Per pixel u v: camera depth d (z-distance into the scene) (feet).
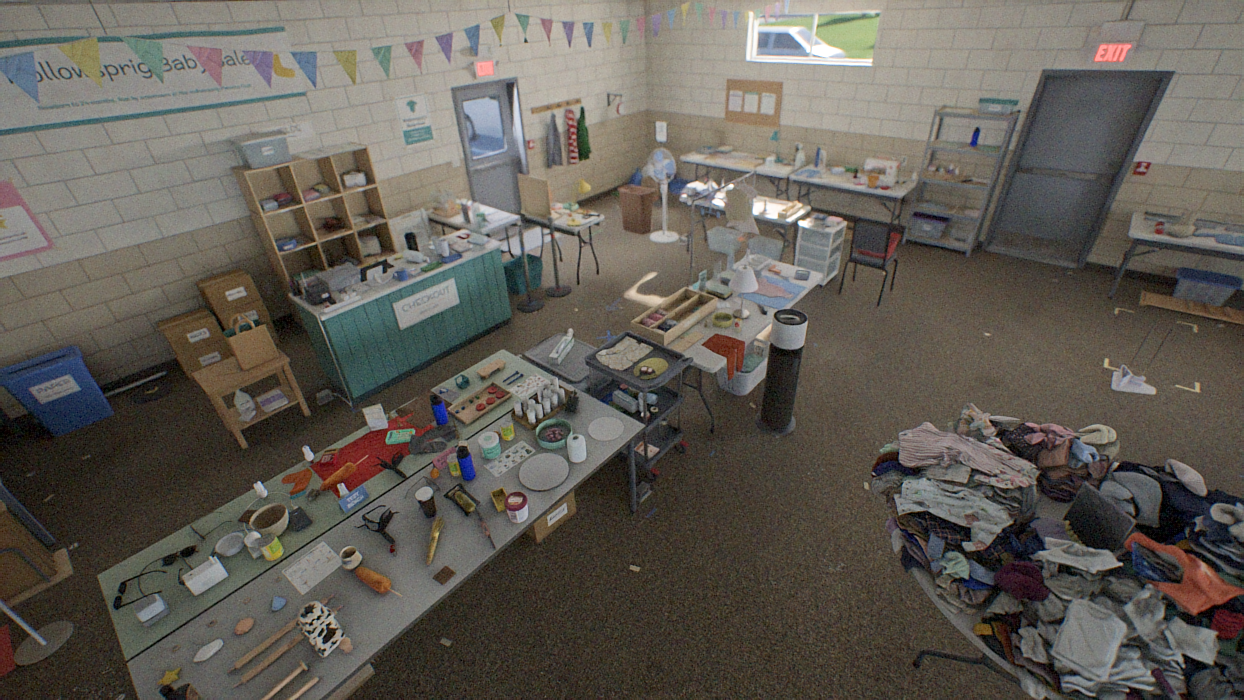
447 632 9.719
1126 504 7.558
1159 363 15.460
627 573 10.583
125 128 14.866
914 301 19.094
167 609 7.611
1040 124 20.021
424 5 19.735
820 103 24.388
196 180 16.362
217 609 7.661
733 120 27.518
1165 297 18.318
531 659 9.255
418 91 20.590
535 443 10.290
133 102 14.790
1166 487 7.837
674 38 27.755
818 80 24.026
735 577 10.400
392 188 21.058
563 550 11.093
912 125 22.337
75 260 14.969
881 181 22.396
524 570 10.734
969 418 9.229
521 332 18.459
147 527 12.041
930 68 21.098
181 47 15.144
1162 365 15.376
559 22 24.413
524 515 8.708
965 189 22.054
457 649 9.452
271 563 8.261
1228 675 6.027
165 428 14.932
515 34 22.929
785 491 12.136
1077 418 13.684
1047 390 14.662
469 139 23.457
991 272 20.731
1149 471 8.284
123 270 15.774
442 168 22.400
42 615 10.385
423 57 20.317
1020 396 14.501
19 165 13.682
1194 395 14.241
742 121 27.218
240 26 15.995
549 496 9.174
